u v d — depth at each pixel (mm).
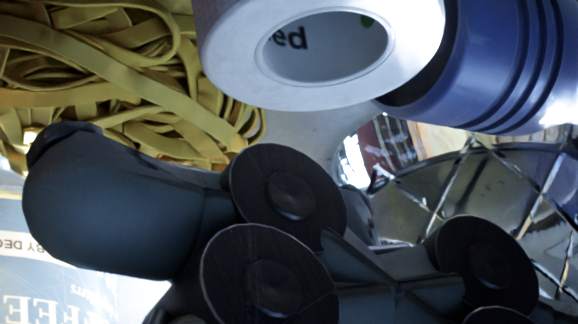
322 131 398
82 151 142
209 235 145
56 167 142
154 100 309
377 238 210
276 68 228
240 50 219
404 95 312
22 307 389
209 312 134
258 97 233
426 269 153
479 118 312
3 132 326
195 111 318
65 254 143
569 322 157
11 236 401
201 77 315
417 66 228
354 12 234
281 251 143
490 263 157
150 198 142
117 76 304
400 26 217
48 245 144
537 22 303
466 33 293
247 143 350
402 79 232
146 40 304
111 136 322
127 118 318
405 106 306
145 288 490
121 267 145
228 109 328
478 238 159
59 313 395
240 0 208
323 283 142
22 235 403
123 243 142
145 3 303
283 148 155
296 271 142
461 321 148
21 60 309
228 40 216
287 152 155
